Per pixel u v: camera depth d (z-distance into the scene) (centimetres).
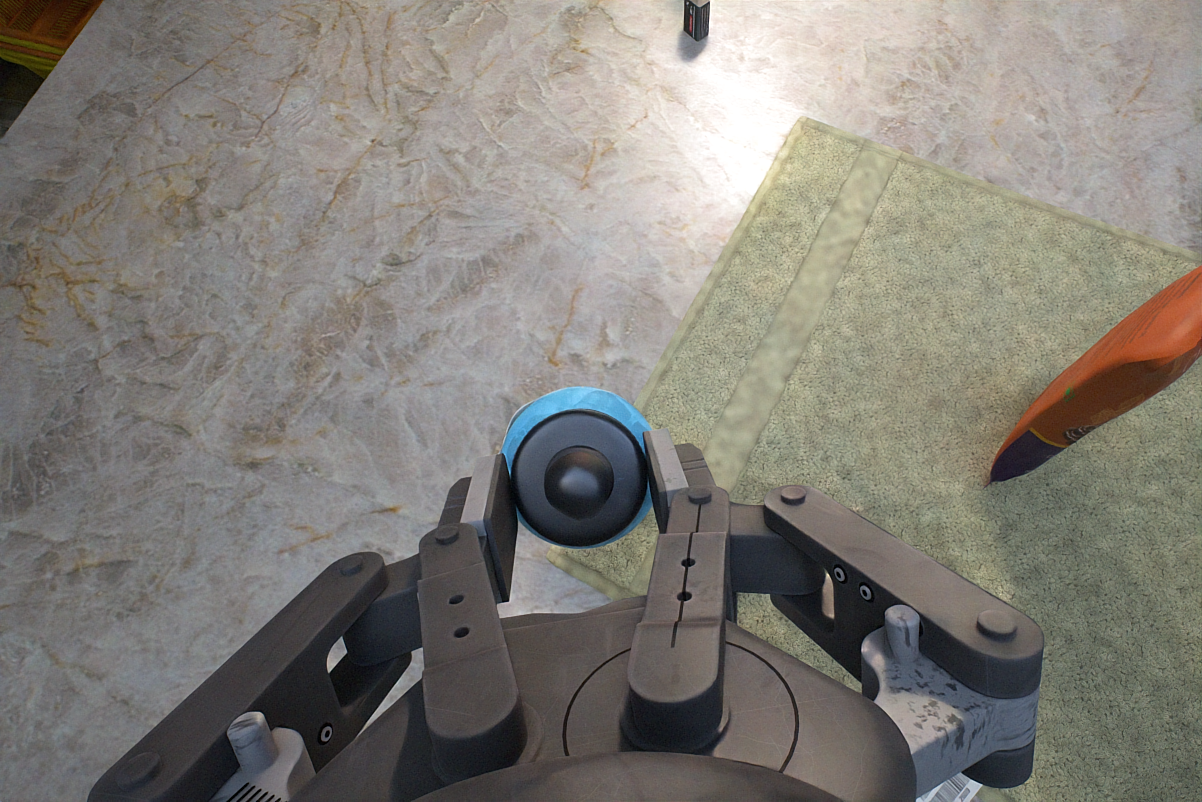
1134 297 47.4
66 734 41.5
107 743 41.2
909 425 45.0
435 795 5.9
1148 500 42.5
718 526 13.7
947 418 45.1
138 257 53.7
